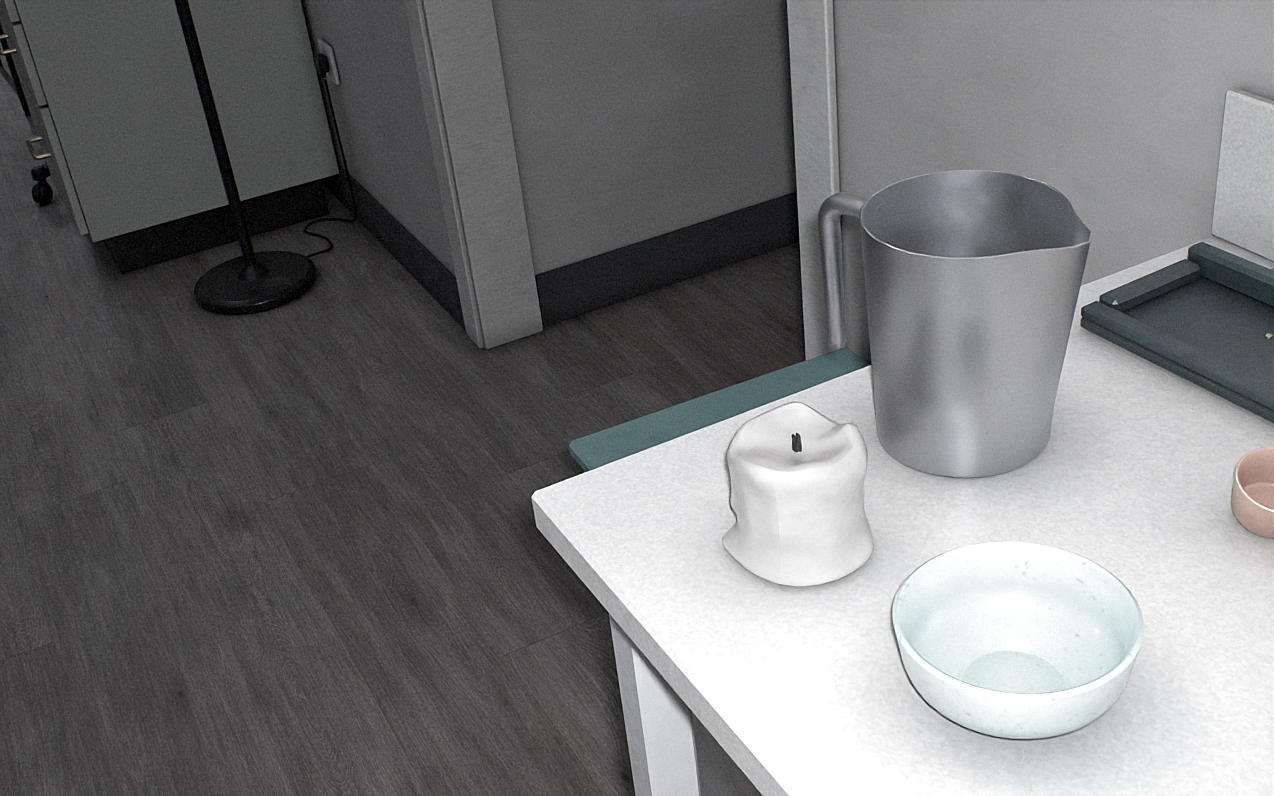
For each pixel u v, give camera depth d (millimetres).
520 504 2442
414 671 2117
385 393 2795
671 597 789
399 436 2660
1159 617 737
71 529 2514
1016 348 803
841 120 1488
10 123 4359
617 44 2770
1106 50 1125
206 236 3428
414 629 2196
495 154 2729
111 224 3295
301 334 3034
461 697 2061
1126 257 1180
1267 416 865
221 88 3280
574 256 2923
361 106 3151
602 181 2880
